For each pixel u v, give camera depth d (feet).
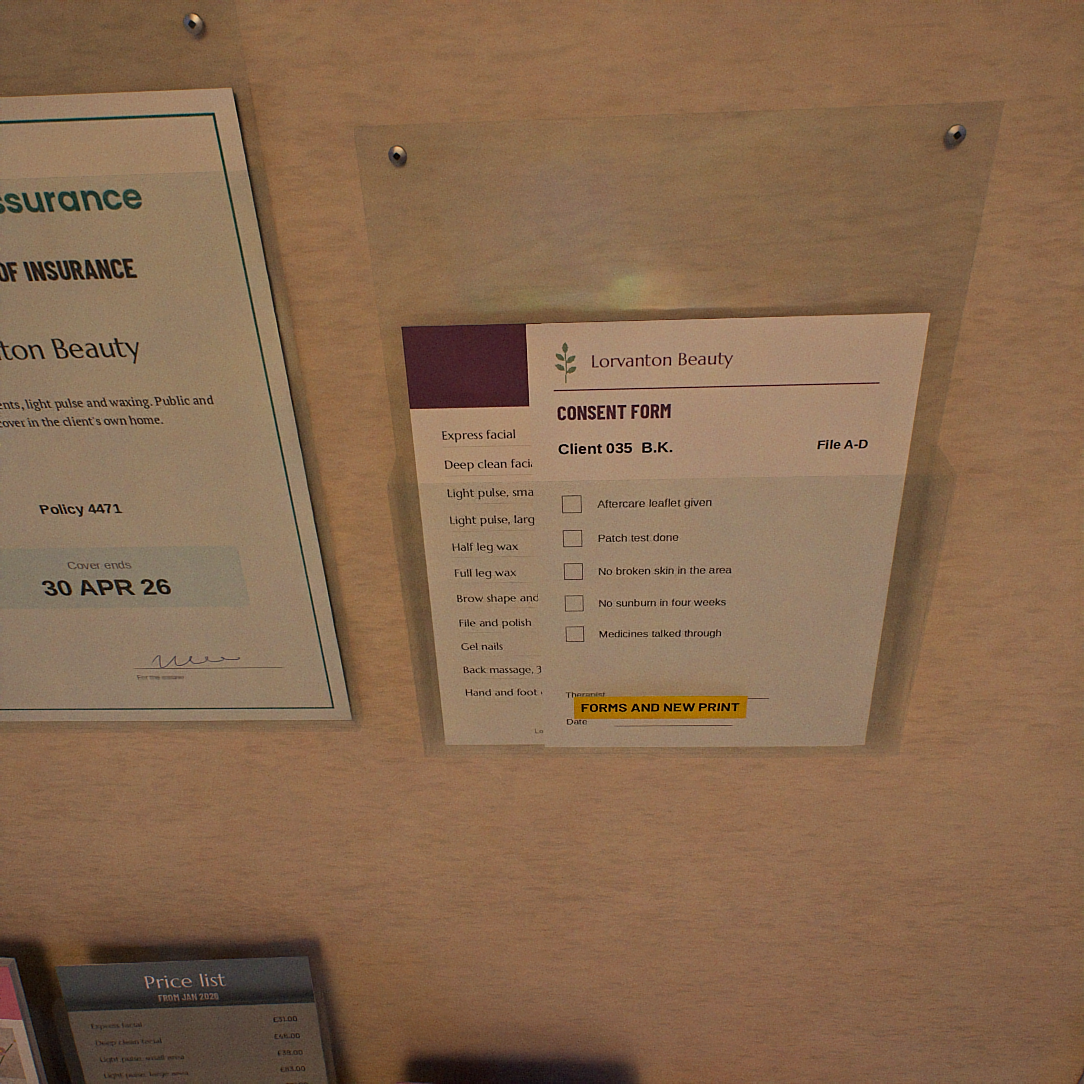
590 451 1.343
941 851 1.808
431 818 1.815
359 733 1.707
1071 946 1.939
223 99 1.147
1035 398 1.327
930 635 1.546
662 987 2.063
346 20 1.116
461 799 1.785
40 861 1.925
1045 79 1.120
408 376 1.307
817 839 1.804
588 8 1.100
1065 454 1.370
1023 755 1.674
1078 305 1.257
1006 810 1.745
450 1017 2.152
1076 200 1.189
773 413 1.306
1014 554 1.460
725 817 1.783
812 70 1.124
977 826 1.770
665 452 1.339
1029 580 1.484
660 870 1.867
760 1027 2.126
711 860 1.846
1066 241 1.215
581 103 1.153
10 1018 1.939
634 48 1.120
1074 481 1.392
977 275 1.242
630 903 1.922
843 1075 2.212
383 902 1.950
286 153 1.196
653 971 2.035
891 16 1.092
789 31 1.104
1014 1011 2.060
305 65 1.143
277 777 1.774
